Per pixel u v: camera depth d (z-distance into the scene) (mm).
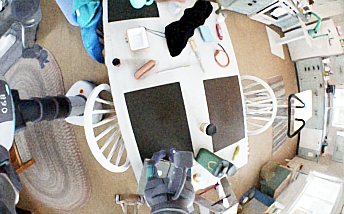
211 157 619
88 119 459
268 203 1600
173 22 665
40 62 332
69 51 1135
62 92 1125
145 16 639
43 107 400
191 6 720
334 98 1514
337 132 1350
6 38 466
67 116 658
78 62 1177
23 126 249
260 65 1921
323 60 1611
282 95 2162
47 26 997
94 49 626
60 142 1115
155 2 651
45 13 952
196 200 1062
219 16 782
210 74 756
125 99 625
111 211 1271
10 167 124
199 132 742
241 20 1810
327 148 1718
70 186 1123
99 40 677
